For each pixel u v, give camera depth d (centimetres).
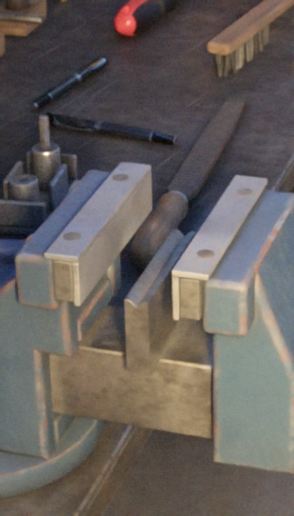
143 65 154.2
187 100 145.3
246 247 81.7
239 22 153.8
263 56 155.7
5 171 131.6
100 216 84.5
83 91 148.2
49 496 89.5
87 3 173.1
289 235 85.1
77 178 129.9
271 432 83.7
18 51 159.2
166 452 218.9
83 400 89.1
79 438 91.7
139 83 149.7
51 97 144.8
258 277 79.9
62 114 143.0
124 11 160.5
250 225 84.1
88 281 82.3
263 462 84.8
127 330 83.4
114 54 157.4
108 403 88.6
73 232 82.7
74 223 83.8
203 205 124.4
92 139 137.4
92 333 88.7
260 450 84.5
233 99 143.6
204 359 85.7
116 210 85.3
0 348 86.8
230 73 151.5
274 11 157.5
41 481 89.9
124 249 117.8
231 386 83.2
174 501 208.3
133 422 88.6
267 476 212.8
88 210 85.2
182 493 209.9
